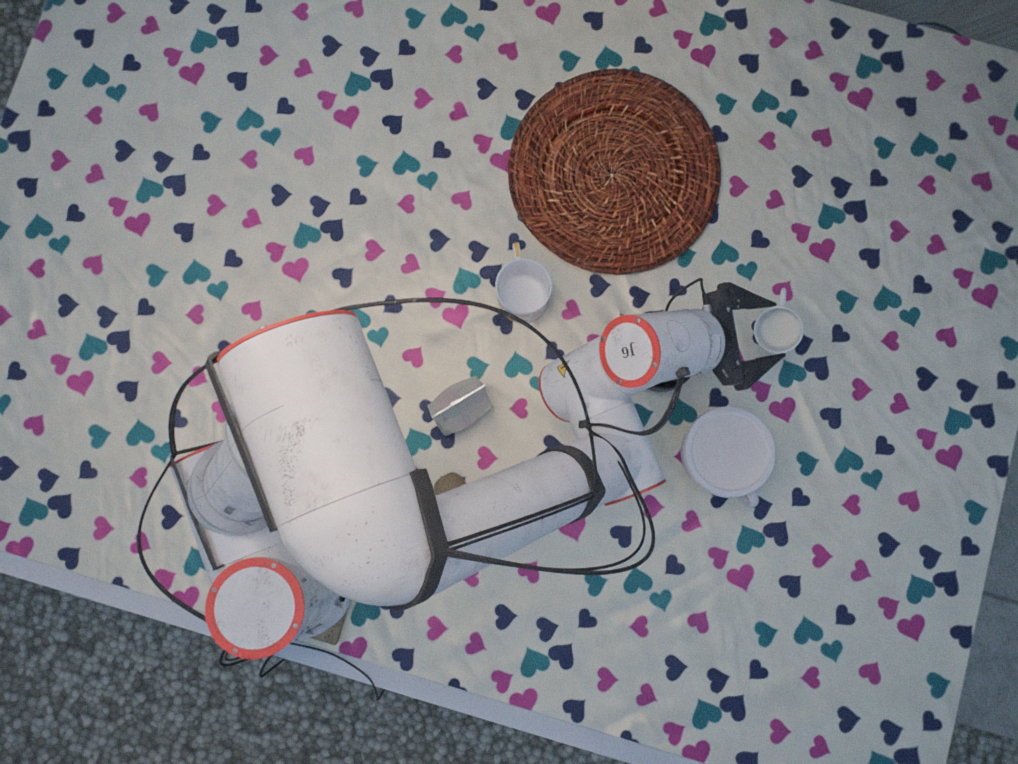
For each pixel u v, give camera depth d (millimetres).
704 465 1067
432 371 1175
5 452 1159
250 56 1235
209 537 927
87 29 1240
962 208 1209
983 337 1184
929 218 1207
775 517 1151
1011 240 1203
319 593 984
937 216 1207
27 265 1193
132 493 1152
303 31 1240
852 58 1238
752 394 1173
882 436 1166
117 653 2001
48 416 1165
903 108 1228
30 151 1215
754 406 1171
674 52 1238
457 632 1130
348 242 1199
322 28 1241
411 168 1214
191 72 1232
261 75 1231
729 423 1075
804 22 1245
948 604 1137
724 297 970
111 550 1142
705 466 1067
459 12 1245
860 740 1113
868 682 1123
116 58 1234
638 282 1193
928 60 1238
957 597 1138
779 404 1171
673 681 1122
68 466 1157
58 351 1177
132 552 1142
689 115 1209
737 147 1220
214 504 869
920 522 1151
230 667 1998
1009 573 2023
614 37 1241
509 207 1207
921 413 1170
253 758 1971
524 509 710
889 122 1225
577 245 1184
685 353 845
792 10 1247
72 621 2010
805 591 1138
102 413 1166
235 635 906
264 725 1981
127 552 1142
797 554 1145
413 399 1170
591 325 1185
